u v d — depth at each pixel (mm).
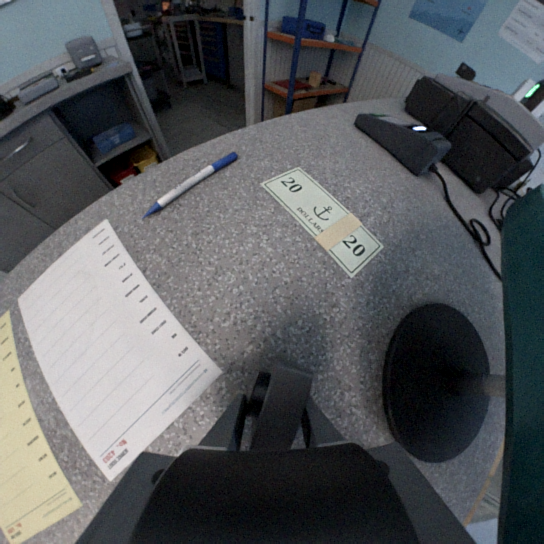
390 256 187
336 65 1496
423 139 213
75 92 398
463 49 728
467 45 689
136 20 1826
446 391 131
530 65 488
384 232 199
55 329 111
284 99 1375
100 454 87
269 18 825
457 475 112
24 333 102
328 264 172
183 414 112
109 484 80
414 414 124
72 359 107
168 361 123
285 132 245
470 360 146
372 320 158
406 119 370
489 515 148
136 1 1533
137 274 141
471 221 238
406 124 243
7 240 512
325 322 152
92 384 105
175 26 1666
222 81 2259
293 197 195
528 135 222
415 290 177
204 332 135
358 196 214
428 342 147
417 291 177
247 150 217
